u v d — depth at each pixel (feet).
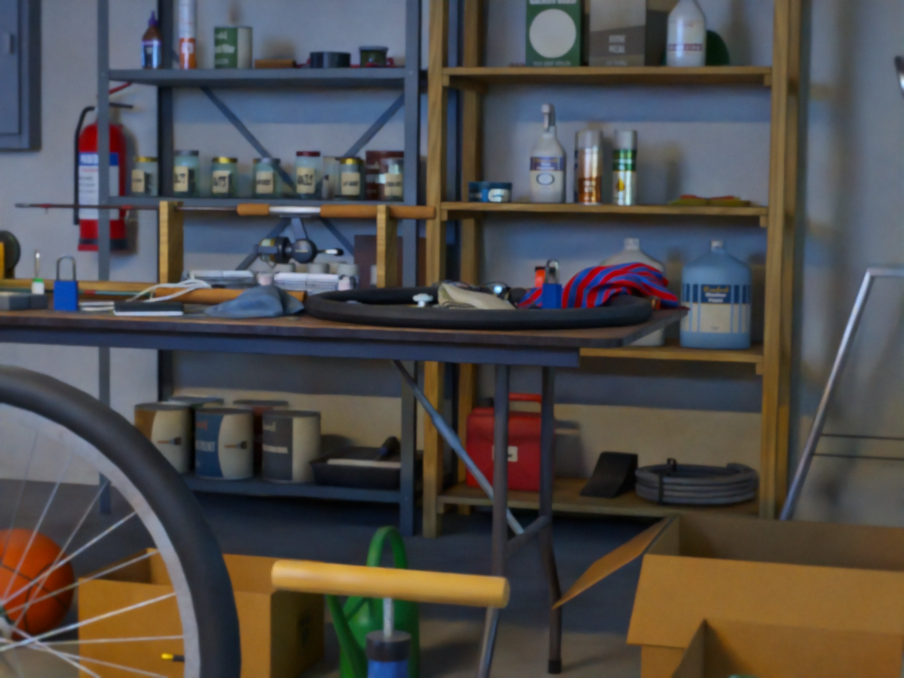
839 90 15.660
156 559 11.936
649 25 16.080
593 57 15.221
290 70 15.596
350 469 15.848
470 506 16.697
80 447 6.391
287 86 16.968
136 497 6.342
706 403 16.227
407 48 15.265
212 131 17.358
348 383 17.184
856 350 15.810
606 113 16.258
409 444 15.565
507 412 9.701
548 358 9.150
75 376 18.003
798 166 15.816
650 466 15.850
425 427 15.510
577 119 16.338
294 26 17.030
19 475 18.280
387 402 17.089
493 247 16.664
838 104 15.673
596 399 16.511
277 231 17.202
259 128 17.218
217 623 6.257
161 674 10.916
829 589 9.502
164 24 17.355
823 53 15.672
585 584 10.169
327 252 11.598
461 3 16.551
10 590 11.507
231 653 6.279
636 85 16.159
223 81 16.223
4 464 18.319
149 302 9.980
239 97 17.249
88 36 17.644
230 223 17.387
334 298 10.386
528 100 16.451
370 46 15.903
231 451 16.203
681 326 15.240
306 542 15.334
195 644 6.323
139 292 10.838
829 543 10.898
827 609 9.397
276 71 15.633
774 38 14.394
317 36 16.973
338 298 10.444
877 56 15.545
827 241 15.800
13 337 10.009
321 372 17.253
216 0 17.231
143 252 17.675
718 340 15.096
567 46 15.234
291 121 17.120
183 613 6.335
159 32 16.303
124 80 16.263
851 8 15.572
